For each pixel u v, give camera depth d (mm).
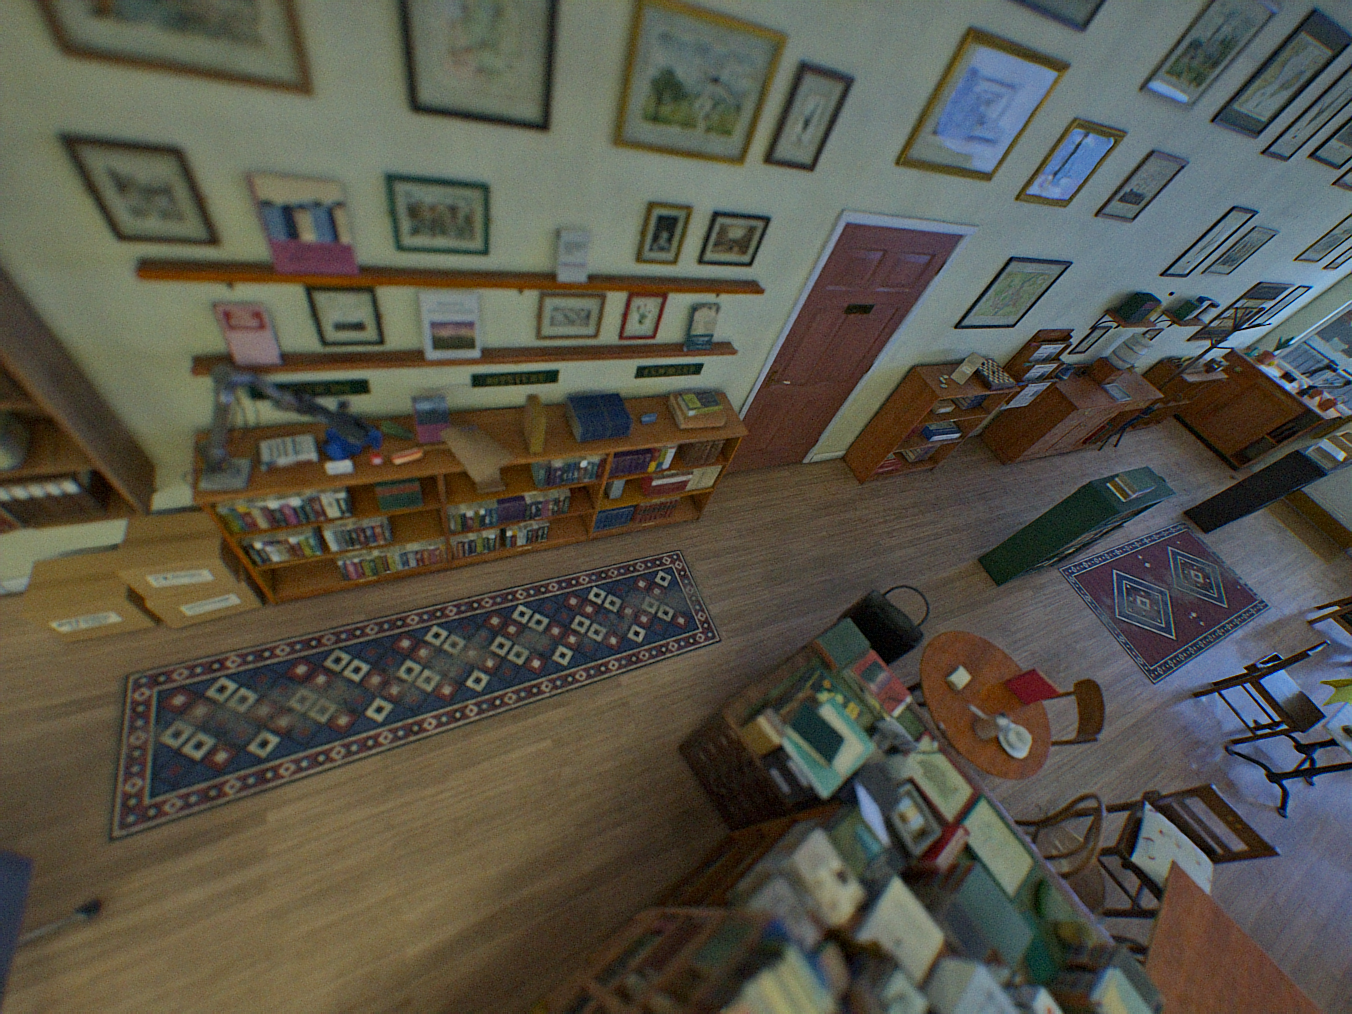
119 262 1617
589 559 3408
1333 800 4043
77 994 1830
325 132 1557
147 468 2149
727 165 2122
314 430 2302
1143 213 3523
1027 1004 1851
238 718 2402
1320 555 6263
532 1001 2143
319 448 2259
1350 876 3673
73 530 2316
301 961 2025
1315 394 6376
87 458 1845
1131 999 1841
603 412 2719
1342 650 5250
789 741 1914
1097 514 3635
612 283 2287
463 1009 2074
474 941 2198
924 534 4474
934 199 2700
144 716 2311
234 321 1849
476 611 2997
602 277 2292
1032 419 5111
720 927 1509
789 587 3738
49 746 2173
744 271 2599
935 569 4266
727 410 3189
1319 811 3938
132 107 1367
